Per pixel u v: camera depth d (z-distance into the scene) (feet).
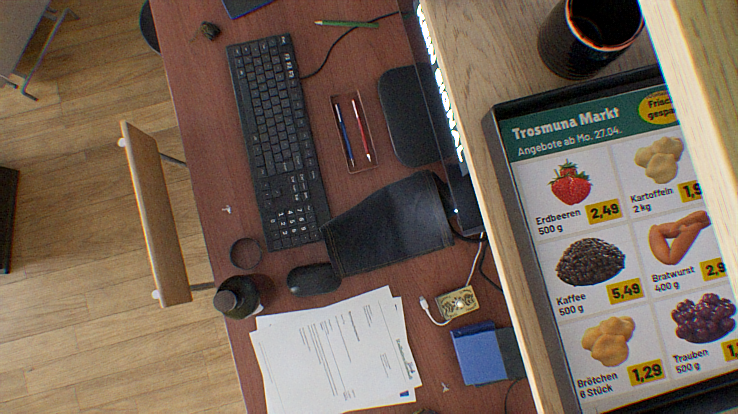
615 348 1.757
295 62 3.756
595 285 1.777
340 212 3.703
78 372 5.944
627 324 1.765
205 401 5.923
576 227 1.796
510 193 1.724
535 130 1.828
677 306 1.772
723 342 1.761
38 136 6.208
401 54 3.818
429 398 3.583
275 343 3.604
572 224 1.797
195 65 3.801
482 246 3.686
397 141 3.702
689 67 0.667
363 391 3.577
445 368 3.603
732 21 0.667
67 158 6.184
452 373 3.600
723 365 1.753
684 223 1.800
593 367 1.750
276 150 3.665
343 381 3.582
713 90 0.657
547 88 1.873
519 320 1.793
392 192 3.661
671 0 0.670
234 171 3.727
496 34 1.892
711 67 0.660
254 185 3.667
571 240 1.791
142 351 5.972
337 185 3.722
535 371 1.777
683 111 0.700
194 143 3.745
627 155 1.822
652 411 1.733
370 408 3.574
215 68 3.800
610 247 1.790
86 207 6.129
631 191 1.809
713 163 0.669
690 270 1.784
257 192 3.661
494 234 1.821
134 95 6.263
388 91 3.737
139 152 3.537
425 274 3.665
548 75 1.878
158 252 3.409
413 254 3.664
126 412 5.905
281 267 3.663
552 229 1.795
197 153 3.738
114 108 6.247
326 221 3.644
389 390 3.578
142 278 6.053
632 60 1.886
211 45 3.816
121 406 5.911
